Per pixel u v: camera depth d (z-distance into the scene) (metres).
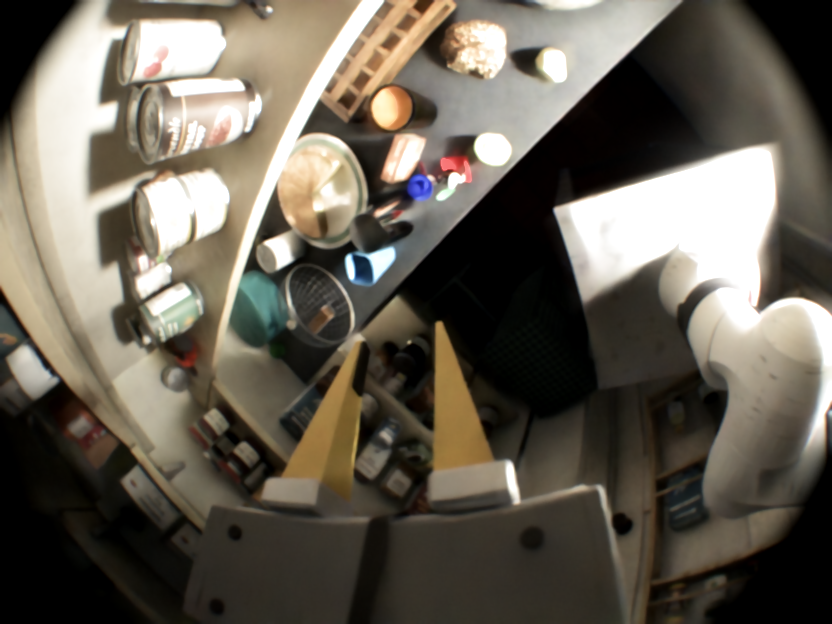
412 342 1.176
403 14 0.408
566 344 0.891
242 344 1.040
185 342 0.557
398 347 1.320
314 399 0.982
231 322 0.959
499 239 1.450
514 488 0.076
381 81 0.517
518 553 0.057
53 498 0.232
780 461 0.107
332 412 0.130
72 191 0.255
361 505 0.948
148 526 0.502
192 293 0.458
